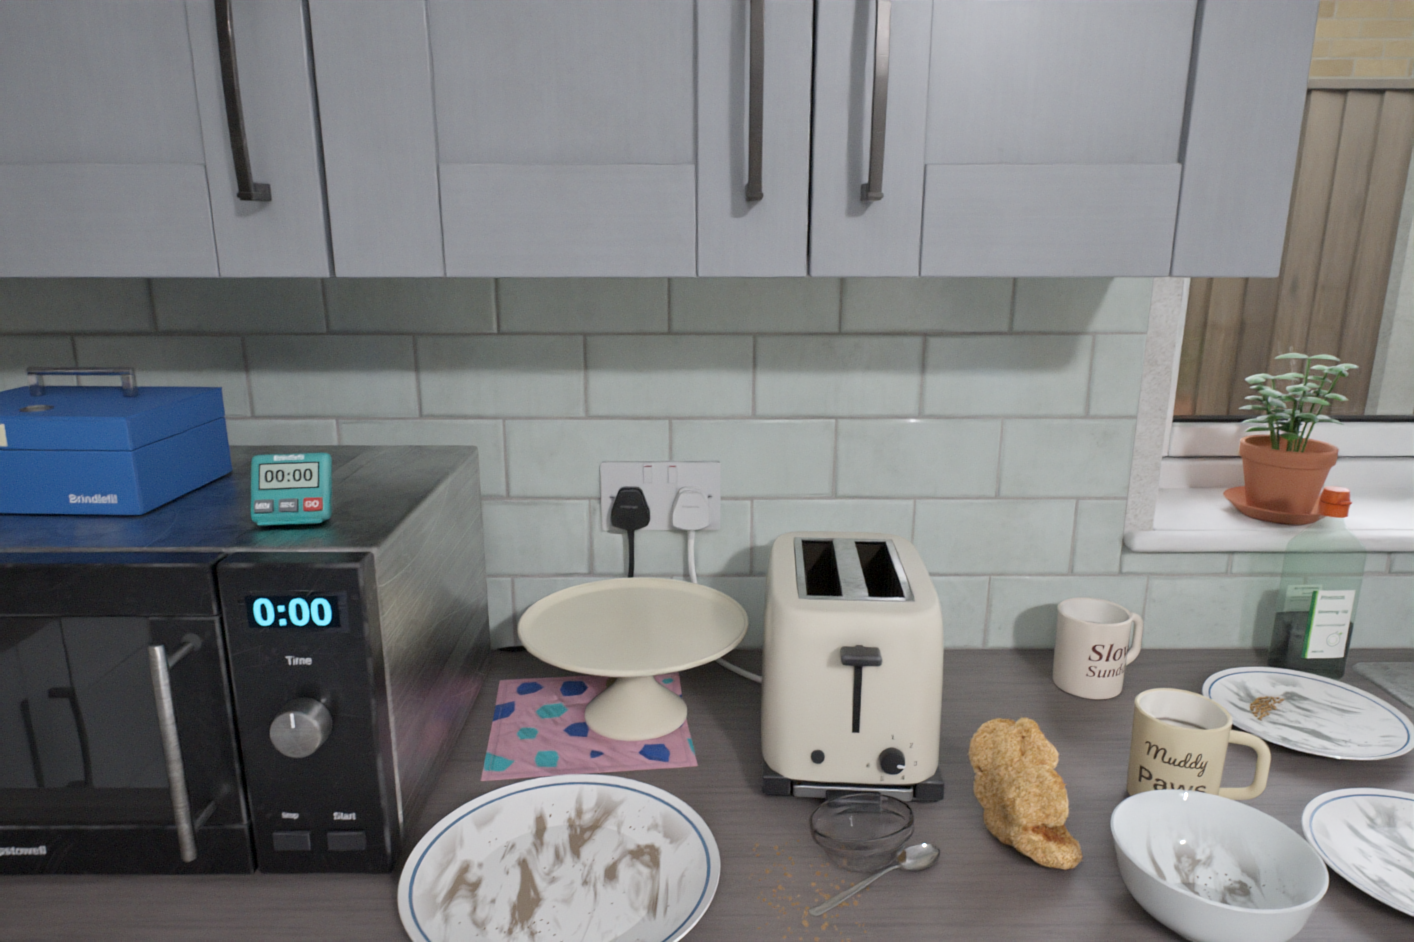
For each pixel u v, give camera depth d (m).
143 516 0.821
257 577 0.716
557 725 1.042
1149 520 1.192
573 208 0.784
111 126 0.776
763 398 1.142
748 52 0.754
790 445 1.157
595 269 0.797
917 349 1.128
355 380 1.134
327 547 0.745
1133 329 1.123
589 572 1.199
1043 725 1.043
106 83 0.768
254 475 0.791
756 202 0.783
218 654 0.732
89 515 0.824
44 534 0.774
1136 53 0.765
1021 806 0.796
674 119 0.777
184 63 0.764
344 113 0.765
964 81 0.770
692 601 1.103
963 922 0.751
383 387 1.137
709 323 1.119
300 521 0.791
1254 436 1.272
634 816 0.863
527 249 0.793
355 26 0.748
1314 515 1.184
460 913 0.748
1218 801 0.799
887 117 0.767
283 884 0.794
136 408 0.833
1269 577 1.205
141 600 0.720
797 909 0.764
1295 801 0.907
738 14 0.747
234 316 1.114
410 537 0.830
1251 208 0.786
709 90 0.761
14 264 0.794
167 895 0.781
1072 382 1.139
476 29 0.759
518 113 0.775
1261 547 1.168
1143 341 1.126
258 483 0.790
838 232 0.790
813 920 0.753
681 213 0.786
